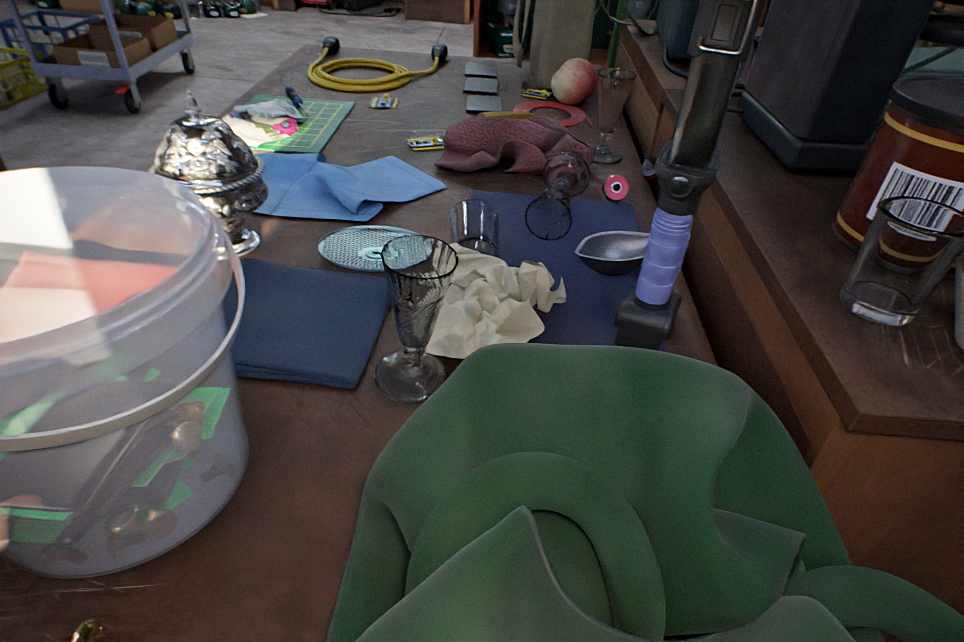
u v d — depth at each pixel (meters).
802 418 0.446
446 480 0.333
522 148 0.838
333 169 0.816
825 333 0.438
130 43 3.246
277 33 4.658
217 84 3.605
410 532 0.334
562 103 1.138
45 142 2.794
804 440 0.441
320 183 0.786
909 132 0.475
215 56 4.064
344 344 0.541
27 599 0.356
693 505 0.334
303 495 0.421
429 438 0.350
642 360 0.408
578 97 1.103
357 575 0.373
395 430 0.473
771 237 0.552
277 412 0.481
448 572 0.273
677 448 0.370
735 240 0.596
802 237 0.555
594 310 0.610
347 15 5.307
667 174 0.457
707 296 0.662
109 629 0.344
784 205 0.607
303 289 0.598
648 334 0.544
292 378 0.508
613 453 0.395
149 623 0.348
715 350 0.627
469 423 0.357
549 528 0.369
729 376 0.402
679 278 0.674
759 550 0.337
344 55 1.330
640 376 0.401
